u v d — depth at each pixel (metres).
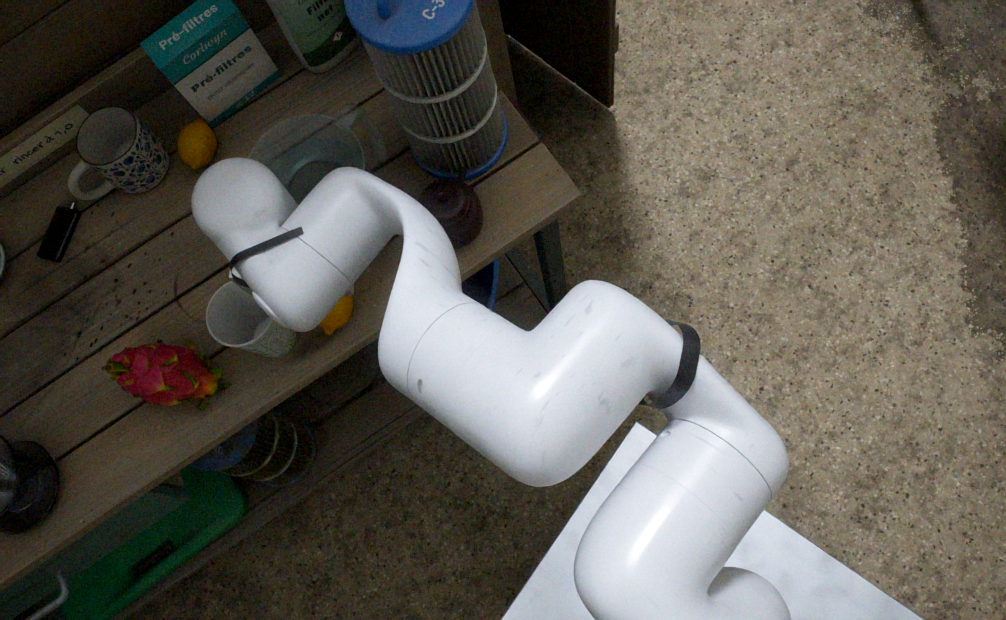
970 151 1.861
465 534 1.741
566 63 1.941
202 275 1.089
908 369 1.737
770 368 1.770
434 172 1.079
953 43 1.944
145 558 1.559
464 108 0.940
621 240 1.893
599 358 0.524
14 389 1.072
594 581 0.520
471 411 0.533
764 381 1.763
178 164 1.144
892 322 1.769
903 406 1.716
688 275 1.851
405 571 1.733
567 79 2.032
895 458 1.688
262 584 1.758
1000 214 1.810
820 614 1.012
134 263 1.106
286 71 1.168
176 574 1.557
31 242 1.136
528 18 1.905
